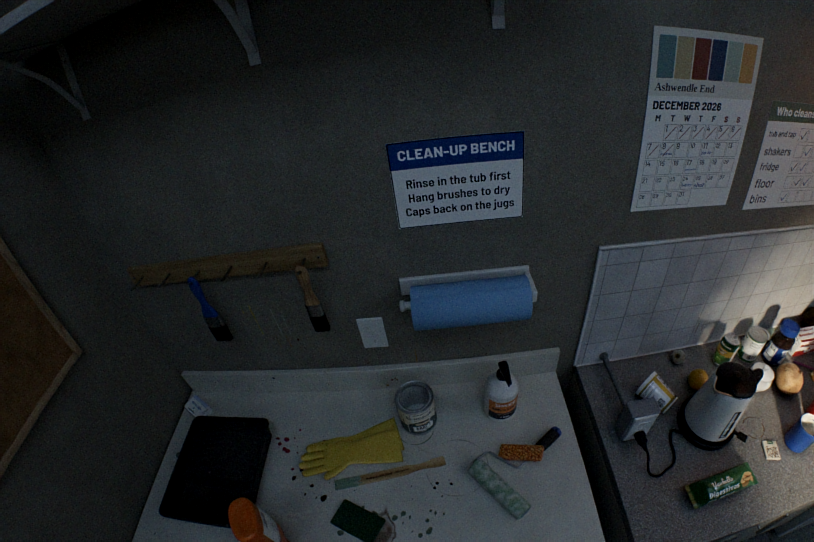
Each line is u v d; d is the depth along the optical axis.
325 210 0.824
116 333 0.920
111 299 0.917
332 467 0.947
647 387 0.953
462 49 0.630
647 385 0.954
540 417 1.016
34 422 0.584
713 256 0.892
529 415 1.028
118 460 0.827
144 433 0.956
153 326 1.048
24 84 0.593
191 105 0.671
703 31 0.572
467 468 0.924
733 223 0.839
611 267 0.911
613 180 0.779
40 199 0.686
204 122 0.694
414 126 0.717
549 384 1.103
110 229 0.837
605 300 0.977
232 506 0.652
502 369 0.923
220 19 0.578
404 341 1.069
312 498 0.891
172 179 0.765
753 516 0.641
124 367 0.931
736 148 0.714
